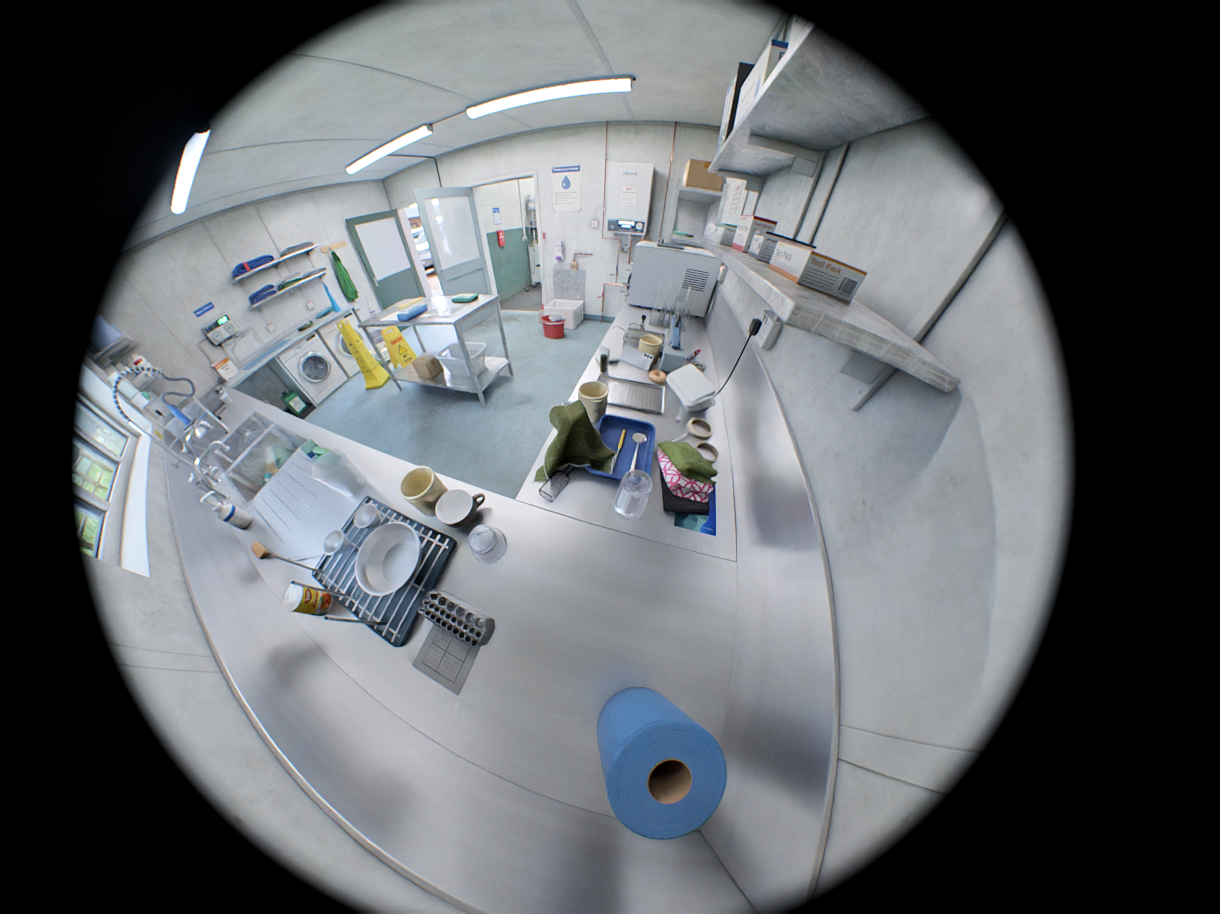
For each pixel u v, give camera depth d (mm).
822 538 308
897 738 87
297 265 1931
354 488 694
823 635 234
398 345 2638
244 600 331
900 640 137
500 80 791
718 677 391
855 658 180
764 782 183
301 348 2119
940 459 144
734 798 203
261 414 1033
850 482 280
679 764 218
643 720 247
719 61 495
